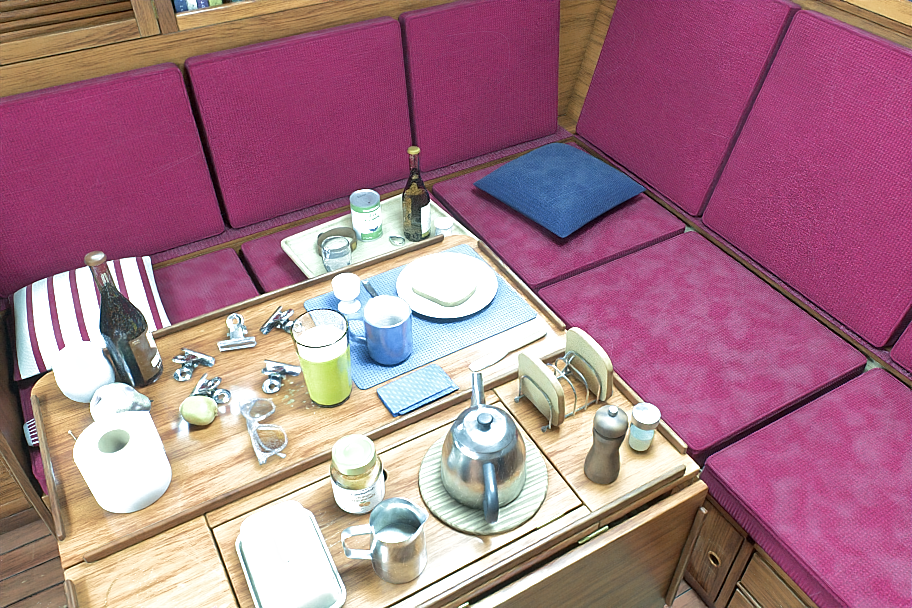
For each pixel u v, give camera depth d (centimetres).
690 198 209.3
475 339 132.8
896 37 164.1
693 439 154.2
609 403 121.9
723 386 163.6
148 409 119.4
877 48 162.2
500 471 101.8
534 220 202.8
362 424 119.0
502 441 101.1
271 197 206.5
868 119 164.5
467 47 212.6
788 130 180.9
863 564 132.4
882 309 168.2
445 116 220.8
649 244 205.6
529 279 192.8
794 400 162.3
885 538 135.5
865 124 165.2
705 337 174.0
